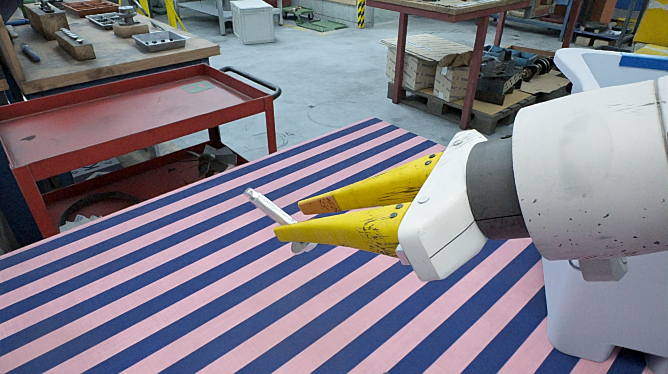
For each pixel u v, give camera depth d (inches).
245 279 26.68
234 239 30.01
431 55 125.59
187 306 24.77
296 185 36.14
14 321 23.65
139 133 42.39
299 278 26.80
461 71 120.24
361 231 9.16
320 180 36.86
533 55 157.41
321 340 22.84
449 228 7.65
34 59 57.50
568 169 6.27
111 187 59.93
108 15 83.19
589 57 23.62
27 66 56.07
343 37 215.63
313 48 196.73
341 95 144.20
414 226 7.53
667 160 5.60
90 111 51.44
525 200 6.73
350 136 44.36
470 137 9.58
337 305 24.94
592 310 19.88
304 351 22.25
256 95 53.97
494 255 28.74
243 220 31.90
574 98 6.84
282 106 135.40
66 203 56.47
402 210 8.61
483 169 7.68
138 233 30.49
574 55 22.97
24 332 23.03
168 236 30.23
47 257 28.22
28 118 49.60
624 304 19.08
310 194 34.98
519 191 6.77
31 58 59.35
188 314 24.27
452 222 7.65
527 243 29.82
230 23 243.72
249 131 119.34
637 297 18.64
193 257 28.37
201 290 25.85
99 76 56.05
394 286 26.26
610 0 214.43
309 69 169.02
